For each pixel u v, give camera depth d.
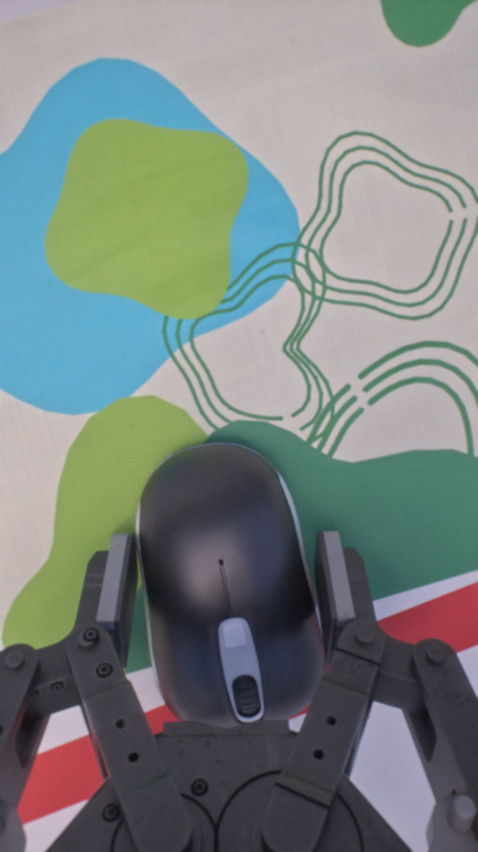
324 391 0.247
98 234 0.247
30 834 0.242
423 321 0.249
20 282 0.246
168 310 0.247
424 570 0.246
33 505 0.243
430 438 0.248
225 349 0.247
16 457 0.244
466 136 0.251
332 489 0.246
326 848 0.146
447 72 0.252
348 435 0.247
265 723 0.170
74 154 0.248
